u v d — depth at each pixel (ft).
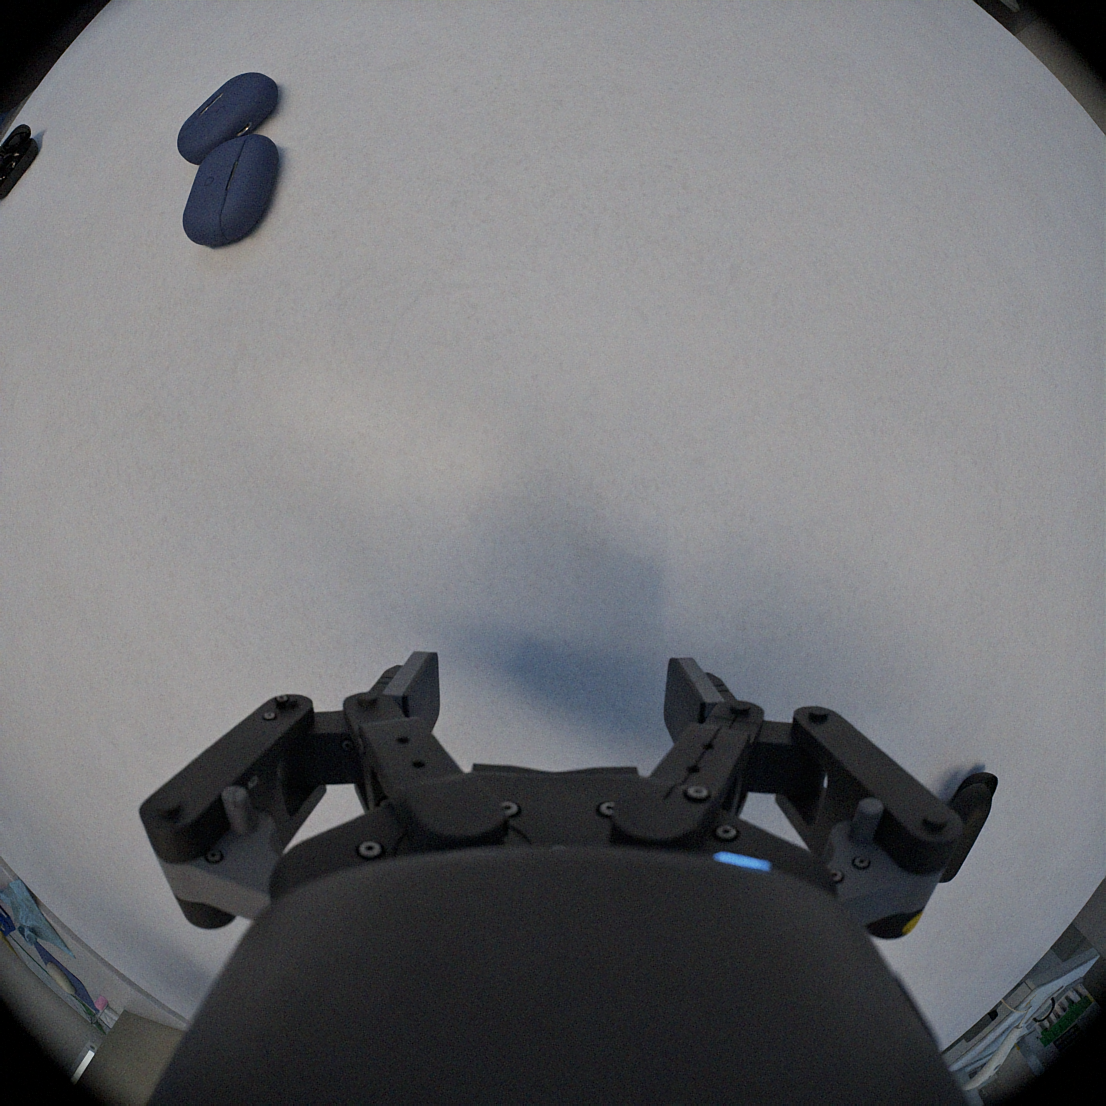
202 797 0.221
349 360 0.645
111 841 0.766
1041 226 0.594
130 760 0.730
